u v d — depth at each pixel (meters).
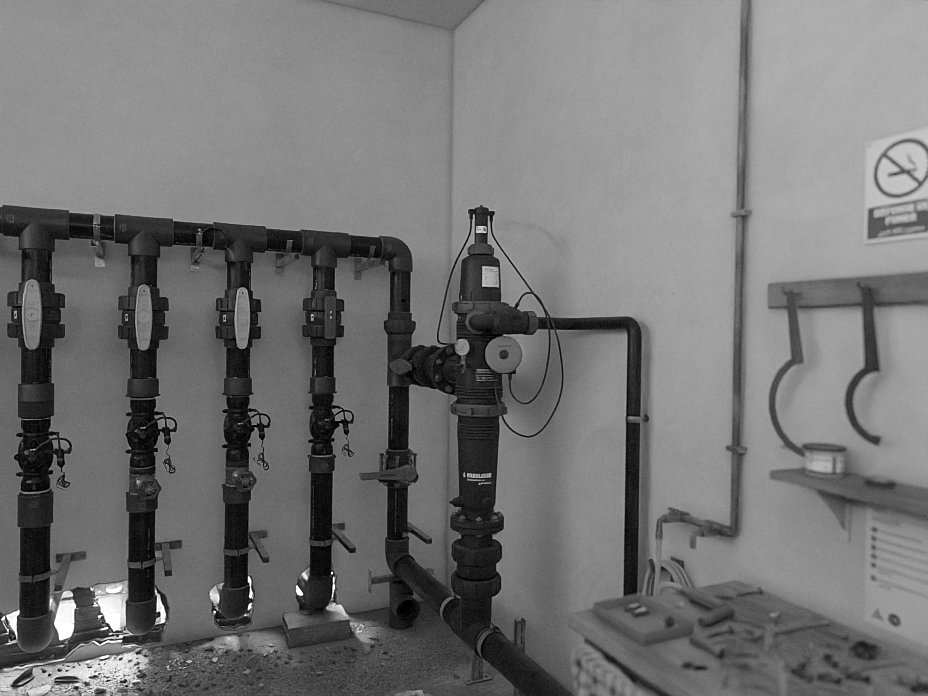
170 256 3.302
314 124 3.592
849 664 1.501
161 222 3.052
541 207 3.051
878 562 1.653
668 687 1.424
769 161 1.946
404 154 3.814
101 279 3.176
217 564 3.423
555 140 2.952
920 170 1.567
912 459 1.583
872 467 1.668
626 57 2.523
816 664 1.498
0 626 3.093
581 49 2.782
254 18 3.451
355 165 3.693
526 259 3.167
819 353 1.799
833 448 1.647
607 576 2.606
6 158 3.008
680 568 2.222
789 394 1.881
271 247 3.278
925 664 1.508
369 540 3.768
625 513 2.381
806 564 1.831
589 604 2.709
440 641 3.402
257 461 3.175
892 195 1.624
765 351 1.954
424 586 3.159
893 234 1.621
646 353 2.412
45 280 2.874
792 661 1.510
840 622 1.742
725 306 2.088
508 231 3.324
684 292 2.246
